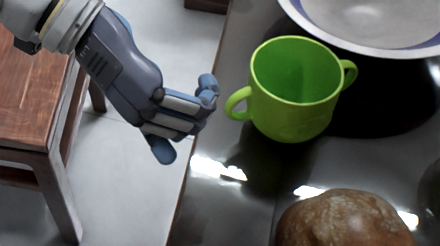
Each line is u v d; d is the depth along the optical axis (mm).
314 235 437
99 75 455
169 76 1291
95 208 1122
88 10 447
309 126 500
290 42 530
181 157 1157
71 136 975
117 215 1104
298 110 484
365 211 436
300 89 565
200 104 434
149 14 1424
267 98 495
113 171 1166
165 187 1122
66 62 882
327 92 532
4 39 938
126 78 437
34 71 882
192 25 1375
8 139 812
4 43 932
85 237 1088
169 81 1282
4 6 461
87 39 453
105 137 1221
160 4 1439
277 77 569
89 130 1240
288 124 503
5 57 912
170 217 1081
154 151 468
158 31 1383
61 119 881
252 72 508
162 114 438
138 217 1093
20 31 473
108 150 1199
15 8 453
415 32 563
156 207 1099
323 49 513
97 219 1106
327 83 528
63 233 1053
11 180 943
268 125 520
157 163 1158
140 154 1179
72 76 928
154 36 1375
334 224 435
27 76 878
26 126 819
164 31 1379
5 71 893
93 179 1163
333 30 584
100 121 1249
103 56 446
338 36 570
